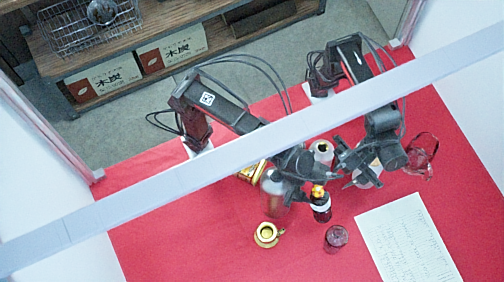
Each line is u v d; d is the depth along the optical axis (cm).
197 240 184.6
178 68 279.1
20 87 283.3
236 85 282.1
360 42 155.3
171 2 250.8
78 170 177.5
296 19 287.7
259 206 187.8
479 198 187.6
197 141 179.5
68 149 163.5
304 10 286.5
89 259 143.4
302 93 200.1
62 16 245.9
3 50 257.6
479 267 180.7
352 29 290.8
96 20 247.4
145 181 77.5
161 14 249.0
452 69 82.1
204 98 148.7
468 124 189.1
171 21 247.8
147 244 184.4
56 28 247.5
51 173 144.4
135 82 275.6
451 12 170.9
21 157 123.0
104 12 248.5
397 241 183.5
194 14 248.7
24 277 92.1
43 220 117.8
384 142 141.4
